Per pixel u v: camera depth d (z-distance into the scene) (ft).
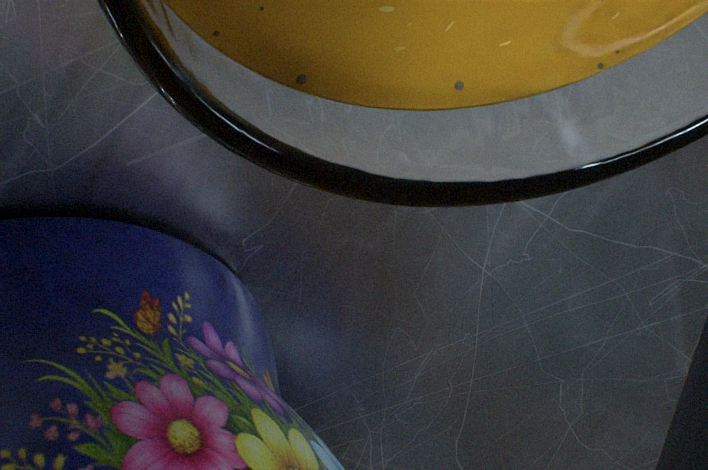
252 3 0.531
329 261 1.106
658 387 1.281
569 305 1.197
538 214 1.133
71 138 0.989
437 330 1.175
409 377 1.196
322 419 1.198
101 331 0.962
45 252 0.992
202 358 0.971
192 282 1.030
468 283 1.155
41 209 1.014
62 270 0.987
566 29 0.572
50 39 0.943
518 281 1.167
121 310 0.981
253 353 1.047
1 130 0.972
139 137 1.002
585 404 1.269
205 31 0.531
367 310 1.144
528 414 1.258
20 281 0.978
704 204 1.172
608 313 1.214
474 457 1.271
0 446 0.875
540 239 1.148
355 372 1.178
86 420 0.885
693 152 1.138
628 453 1.321
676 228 1.179
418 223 1.107
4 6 0.922
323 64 0.553
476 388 1.224
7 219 1.012
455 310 1.168
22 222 1.002
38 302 0.970
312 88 0.557
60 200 1.014
